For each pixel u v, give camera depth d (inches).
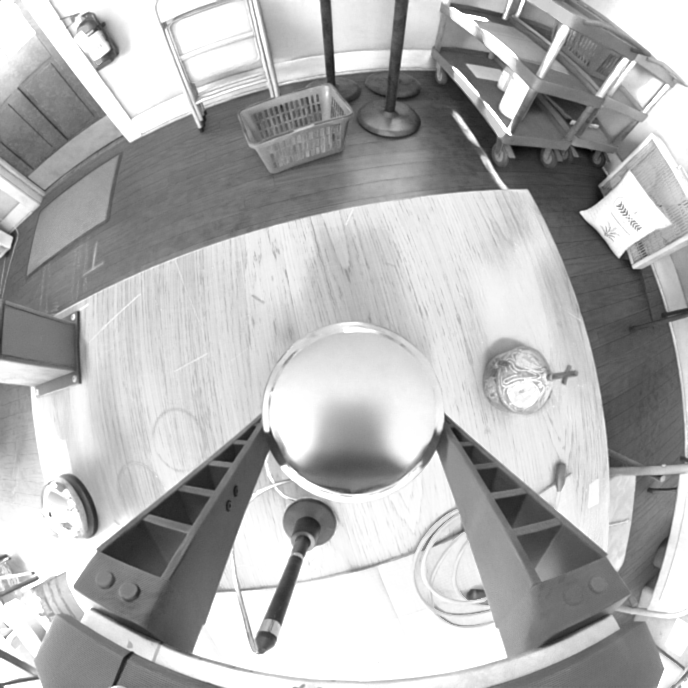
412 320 9.89
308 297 10.07
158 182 45.45
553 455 9.01
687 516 10.39
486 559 2.22
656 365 37.96
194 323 10.02
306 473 3.80
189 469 9.20
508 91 33.08
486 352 9.67
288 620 8.01
